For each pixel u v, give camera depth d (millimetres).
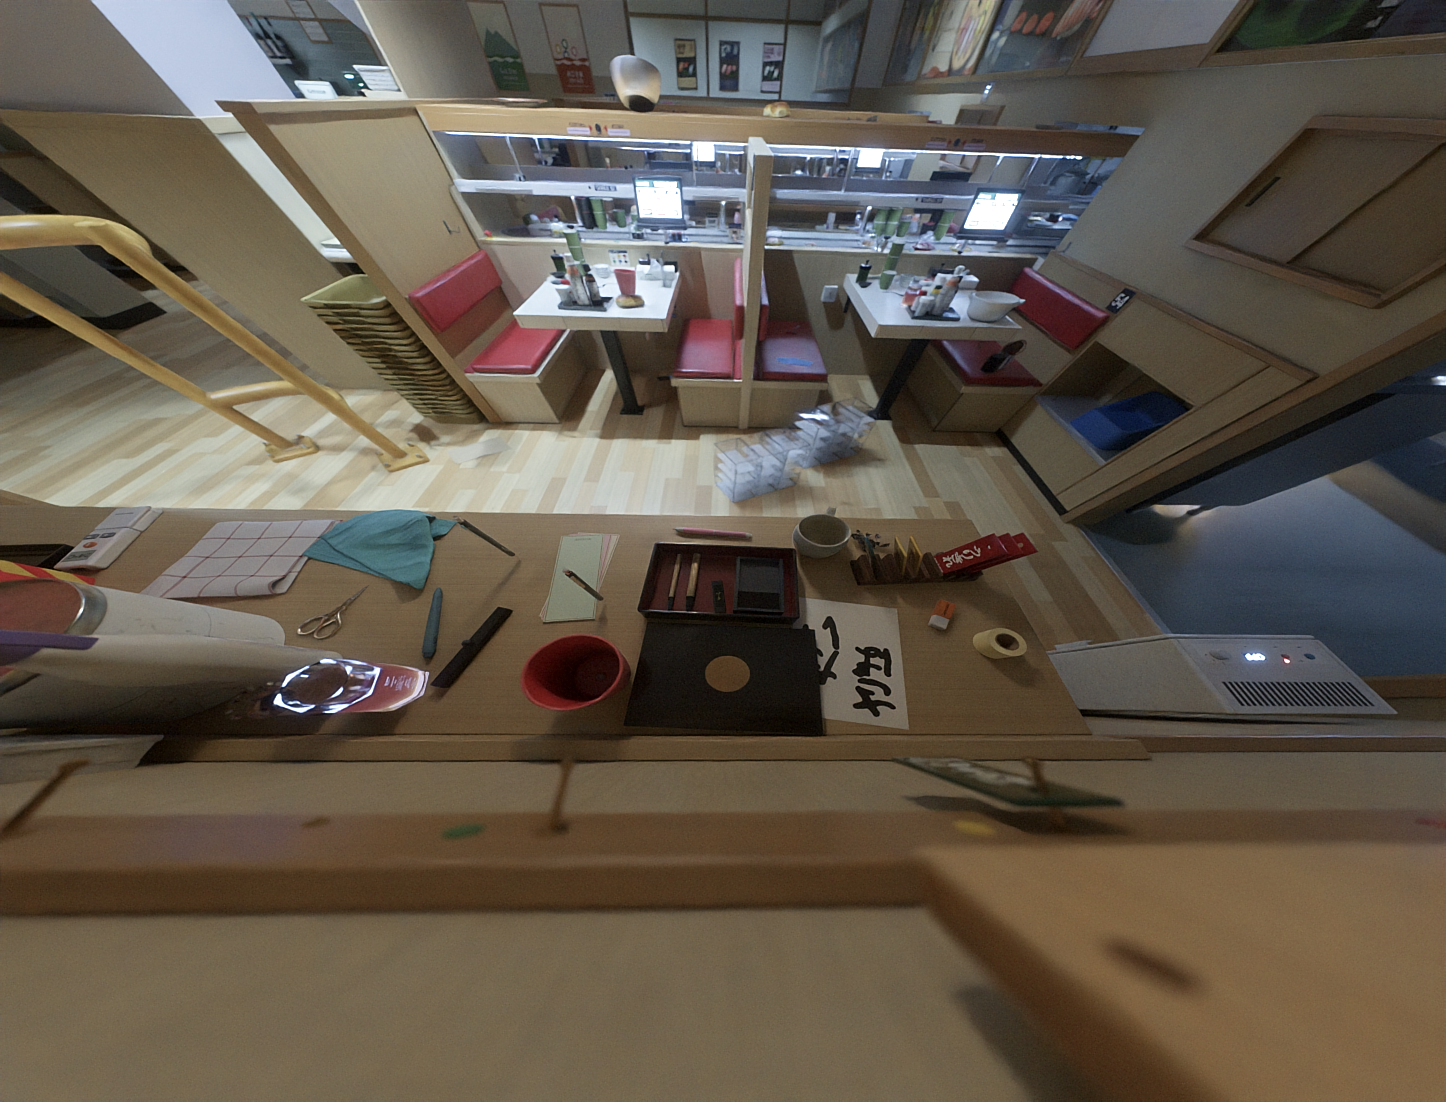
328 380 2306
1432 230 874
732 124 1553
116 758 290
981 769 184
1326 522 1819
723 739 355
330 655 422
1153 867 71
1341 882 66
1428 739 422
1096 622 1428
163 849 113
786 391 1935
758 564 525
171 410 2157
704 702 401
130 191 1443
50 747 261
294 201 1538
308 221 1590
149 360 1437
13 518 559
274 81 1484
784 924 95
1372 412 1143
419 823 136
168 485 1765
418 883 102
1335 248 1013
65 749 268
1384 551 1706
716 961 81
